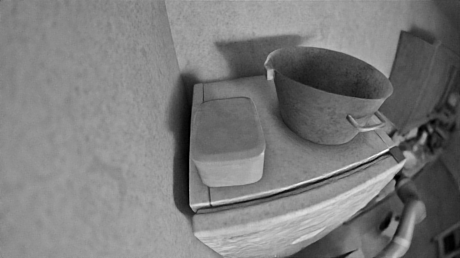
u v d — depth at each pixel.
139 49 0.288
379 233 1.254
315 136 0.366
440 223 0.904
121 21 0.208
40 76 0.070
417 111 0.739
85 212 0.104
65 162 0.096
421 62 0.544
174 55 0.617
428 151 1.155
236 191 0.321
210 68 0.726
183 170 0.502
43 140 0.074
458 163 1.138
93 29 0.138
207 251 0.526
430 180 1.545
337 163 0.336
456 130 1.228
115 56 0.198
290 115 0.389
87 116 0.136
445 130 1.156
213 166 0.282
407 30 0.622
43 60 0.071
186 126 0.673
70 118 0.109
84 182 0.115
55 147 0.087
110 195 0.151
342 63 0.449
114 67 0.197
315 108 0.303
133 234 0.168
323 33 0.668
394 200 1.621
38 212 0.052
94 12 0.133
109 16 0.170
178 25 0.575
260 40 0.671
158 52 0.414
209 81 0.767
